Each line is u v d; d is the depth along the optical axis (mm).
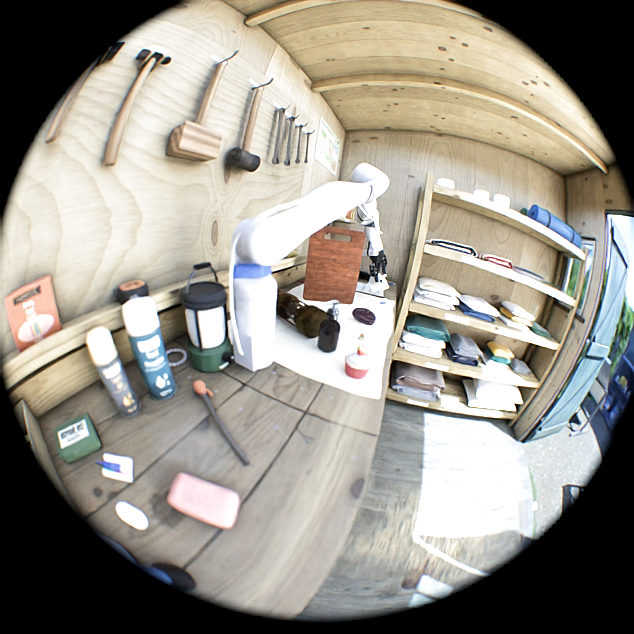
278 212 841
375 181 511
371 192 519
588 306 495
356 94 788
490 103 461
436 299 1141
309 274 874
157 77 145
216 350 399
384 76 555
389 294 1187
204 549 68
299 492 198
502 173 948
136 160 244
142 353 248
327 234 1537
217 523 110
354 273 886
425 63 385
